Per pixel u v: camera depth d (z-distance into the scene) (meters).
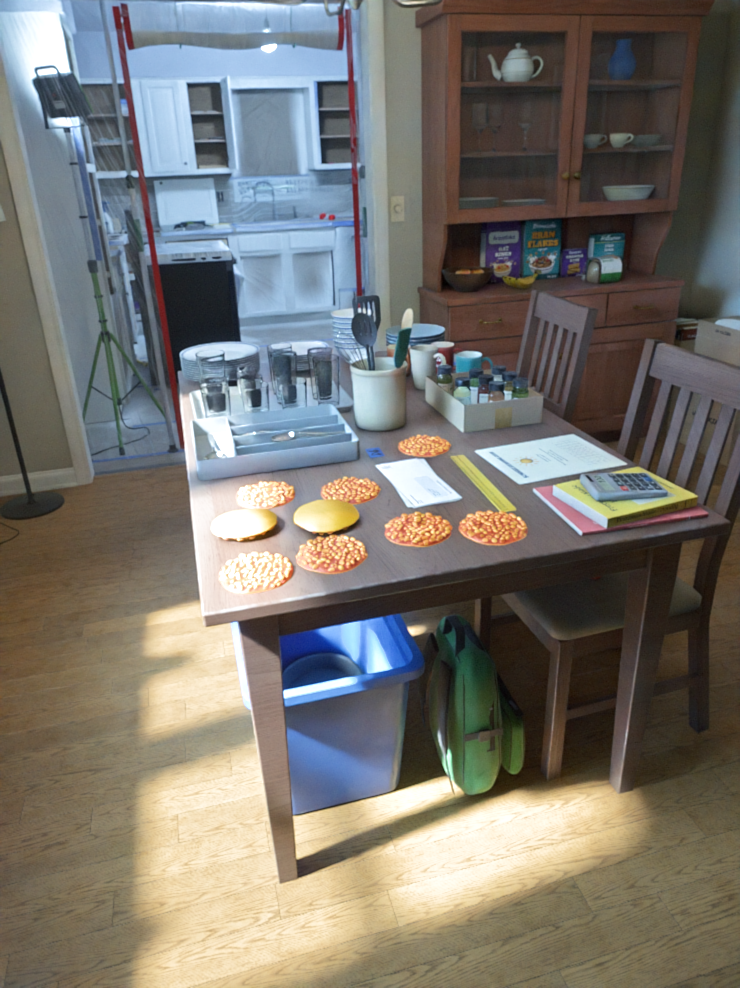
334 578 1.234
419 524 1.388
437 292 3.409
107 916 1.480
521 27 2.948
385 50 3.169
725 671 2.107
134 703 2.073
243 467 1.653
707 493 1.677
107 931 1.451
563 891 1.494
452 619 1.645
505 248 3.546
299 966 1.374
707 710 1.861
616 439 3.828
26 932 1.455
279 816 1.450
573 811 1.676
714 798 1.695
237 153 6.850
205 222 6.844
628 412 1.917
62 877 1.566
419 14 3.073
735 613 2.369
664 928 1.415
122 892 1.529
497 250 3.537
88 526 3.131
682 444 3.758
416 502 1.489
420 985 1.334
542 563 1.290
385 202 3.406
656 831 1.618
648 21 3.071
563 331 2.421
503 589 1.376
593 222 3.692
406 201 3.447
